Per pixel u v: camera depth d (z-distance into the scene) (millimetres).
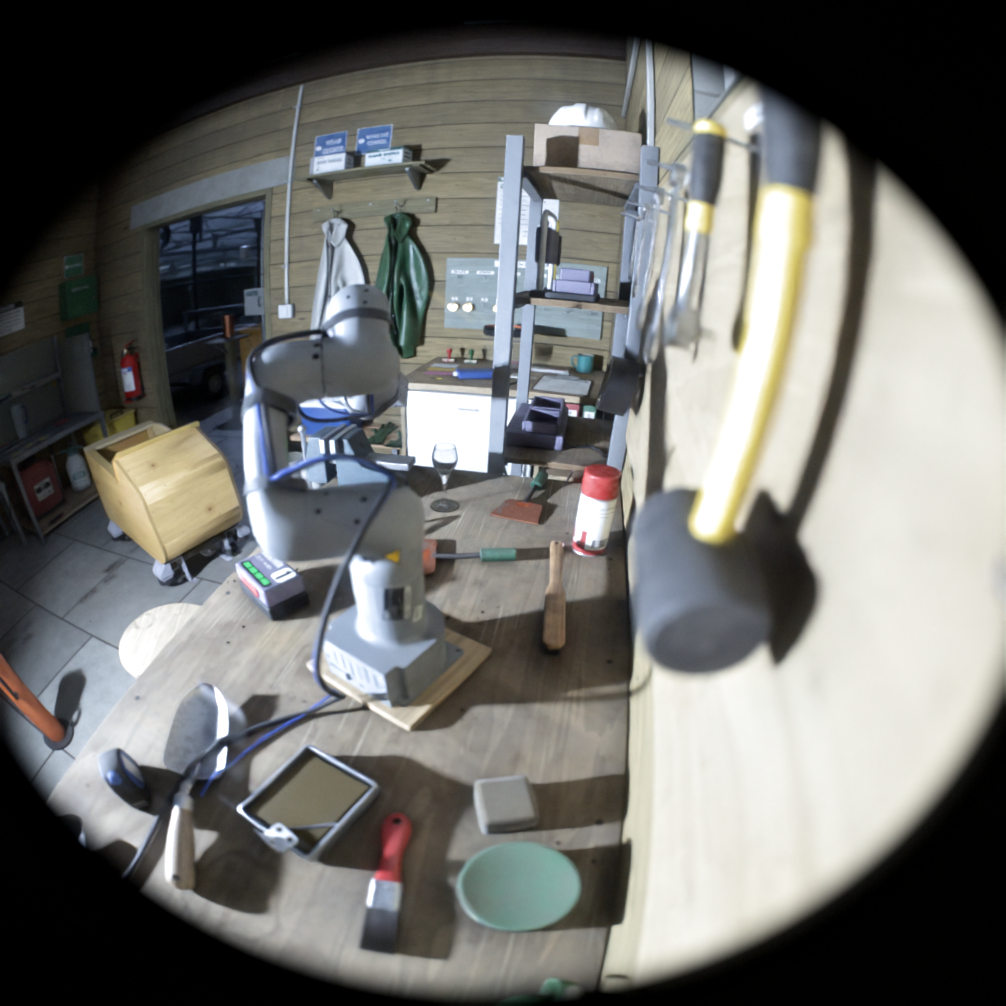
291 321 2486
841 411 163
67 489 2663
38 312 2000
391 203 2008
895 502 122
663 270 384
